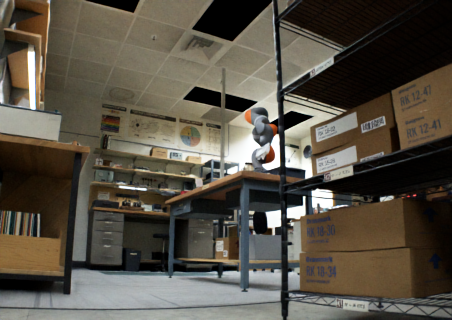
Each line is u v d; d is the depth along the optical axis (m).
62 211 2.661
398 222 0.924
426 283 0.897
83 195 5.263
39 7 2.102
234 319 1.312
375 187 1.384
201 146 6.445
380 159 0.979
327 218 1.191
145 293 2.133
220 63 4.651
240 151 6.833
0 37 1.983
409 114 0.941
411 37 1.029
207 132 6.570
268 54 4.410
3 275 1.677
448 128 0.821
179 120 6.346
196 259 3.448
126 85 5.251
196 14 3.644
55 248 1.899
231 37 4.053
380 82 1.322
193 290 2.440
